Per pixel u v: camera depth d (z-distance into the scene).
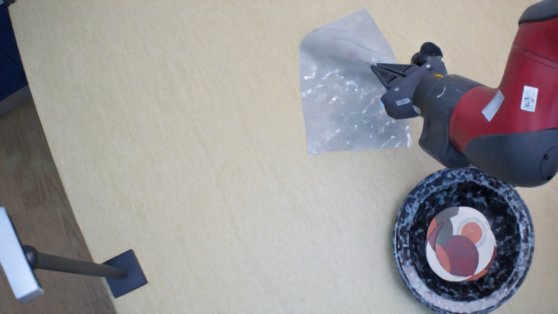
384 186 0.789
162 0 0.905
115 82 0.863
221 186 0.802
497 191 0.732
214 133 0.827
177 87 0.854
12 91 1.616
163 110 0.843
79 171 0.821
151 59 0.871
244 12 0.888
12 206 1.611
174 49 0.874
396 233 0.719
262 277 0.760
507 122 0.474
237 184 0.802
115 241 0.785
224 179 0.805
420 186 0.737
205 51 0.870
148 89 0.856
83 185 0.814
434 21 0.866
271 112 0.833
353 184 0.793
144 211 0.797
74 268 0.567
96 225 0.794
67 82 0.869
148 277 0.767
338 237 0.771
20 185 1.631
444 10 0.872
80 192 0.811
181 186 0.805
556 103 0.446
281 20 0.880
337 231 0.774
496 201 0.743
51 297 1.518
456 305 0.687
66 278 1.535
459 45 0.851
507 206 0.730
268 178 0.802
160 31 0.886
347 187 0.792
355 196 0.787
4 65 1.474
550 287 0.725
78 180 0.817
